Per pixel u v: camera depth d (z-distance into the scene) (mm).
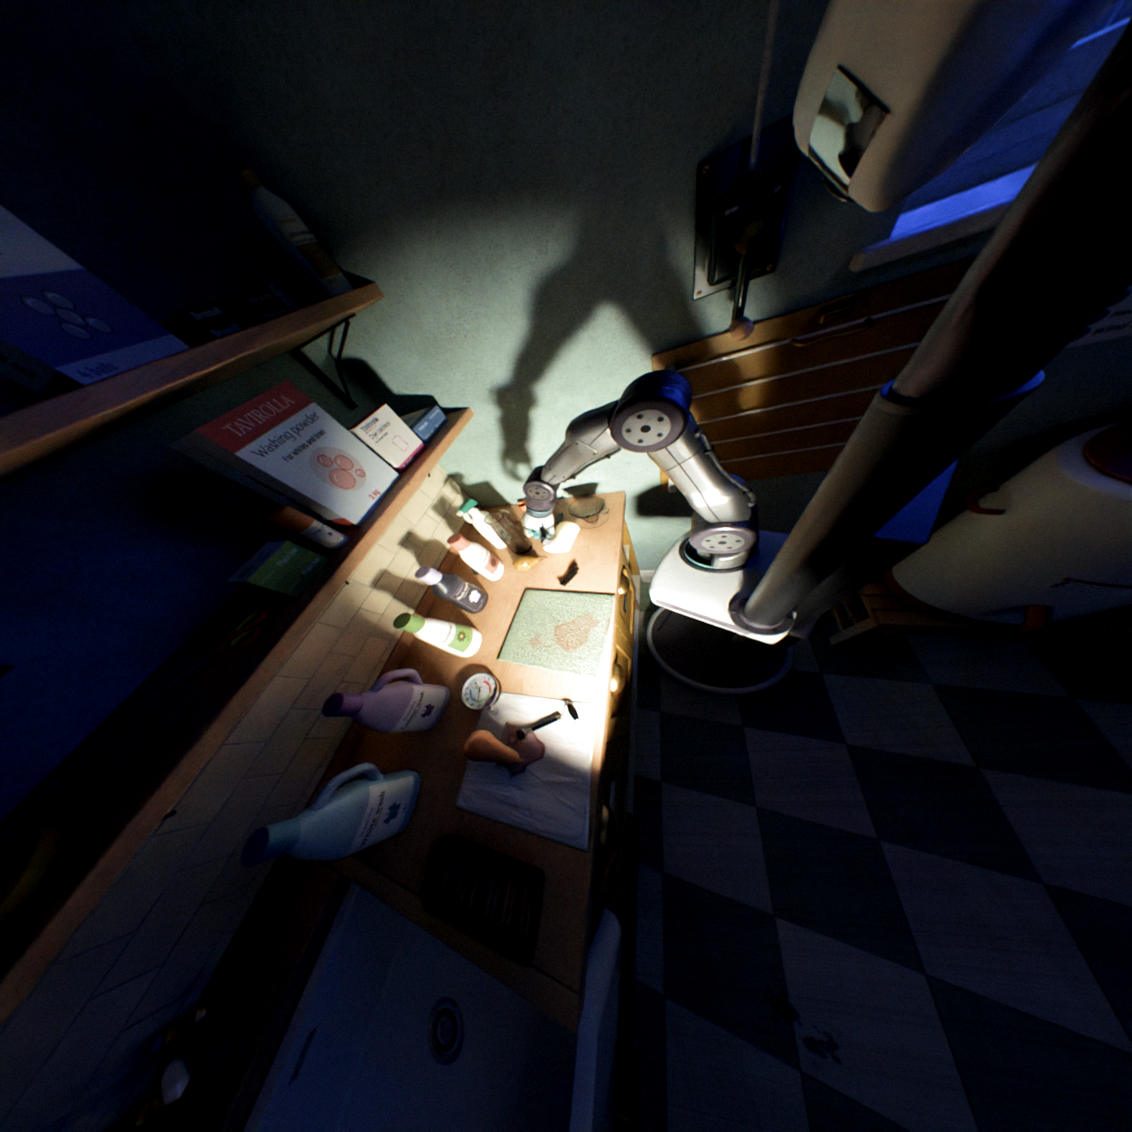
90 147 429
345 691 717
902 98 75
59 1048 374
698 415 706
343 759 698
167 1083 374
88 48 385
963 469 744
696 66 334
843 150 91
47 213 396
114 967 413
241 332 385
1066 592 595
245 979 491
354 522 528
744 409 675
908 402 146
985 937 718
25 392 377
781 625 464
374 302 595
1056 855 754
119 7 356
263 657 378
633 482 975
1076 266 96
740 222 389
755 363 586
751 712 1152
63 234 406
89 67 398
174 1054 399
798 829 926
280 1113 451
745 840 949
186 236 513
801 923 818
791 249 450
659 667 1378
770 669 1038
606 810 541
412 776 615
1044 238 96
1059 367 529
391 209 478
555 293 545
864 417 170
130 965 425
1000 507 603
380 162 434
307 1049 485
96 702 413
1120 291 100
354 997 556
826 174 103
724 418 685
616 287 523
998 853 783
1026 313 107
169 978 456
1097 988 642
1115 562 509
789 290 492
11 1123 346
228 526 545
